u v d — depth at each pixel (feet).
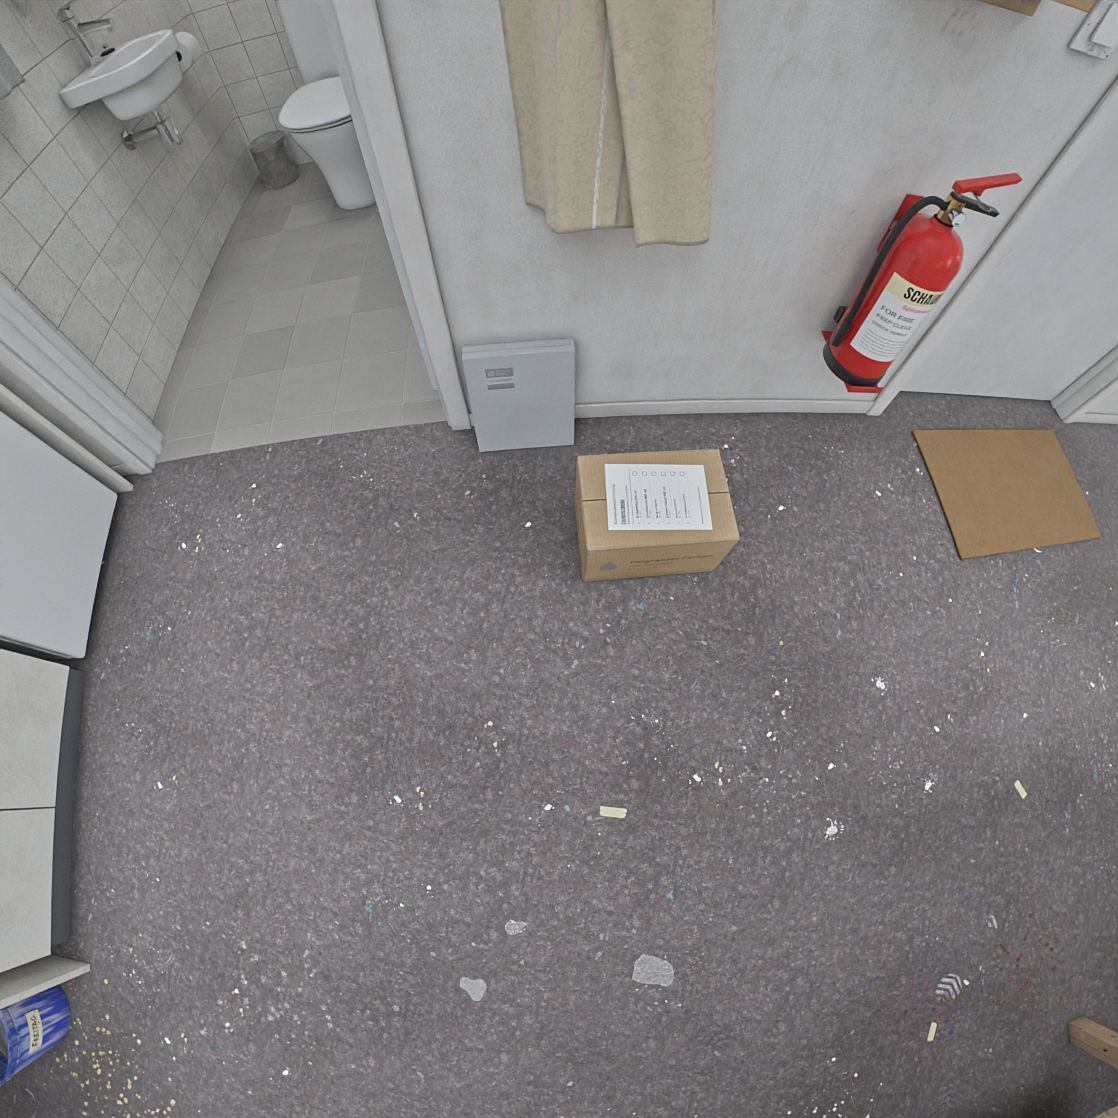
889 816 3.199
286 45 4.734
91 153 3.254
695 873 3.149
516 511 4.144
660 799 3.349
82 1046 2.519
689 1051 2.661
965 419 4.473
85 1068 2.454
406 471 4.299
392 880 3.163
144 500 4.294
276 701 3.622
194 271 5.164
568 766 3.451
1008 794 3.165
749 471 4.245
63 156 2.962
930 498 4.139
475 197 2.427
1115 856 2.863
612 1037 2.727
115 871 3.079
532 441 4.269
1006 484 4.147
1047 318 3.394
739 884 3.102
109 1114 2.334
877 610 3.781
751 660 3.680
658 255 2.871
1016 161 1.975
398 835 3.281
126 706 3.582
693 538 3.325
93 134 3.225
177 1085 2.478
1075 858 2.905
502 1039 2.735
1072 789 3.117
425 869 3.196
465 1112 2.518
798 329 3.475
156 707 3.586
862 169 2.199
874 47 1.586
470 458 4.328
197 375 4.835
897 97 1.787
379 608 3.879
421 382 4.635
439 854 3.235
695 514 3.381
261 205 6.041
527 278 3.008
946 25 1.436
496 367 3.577
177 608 3.895
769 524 4.067
